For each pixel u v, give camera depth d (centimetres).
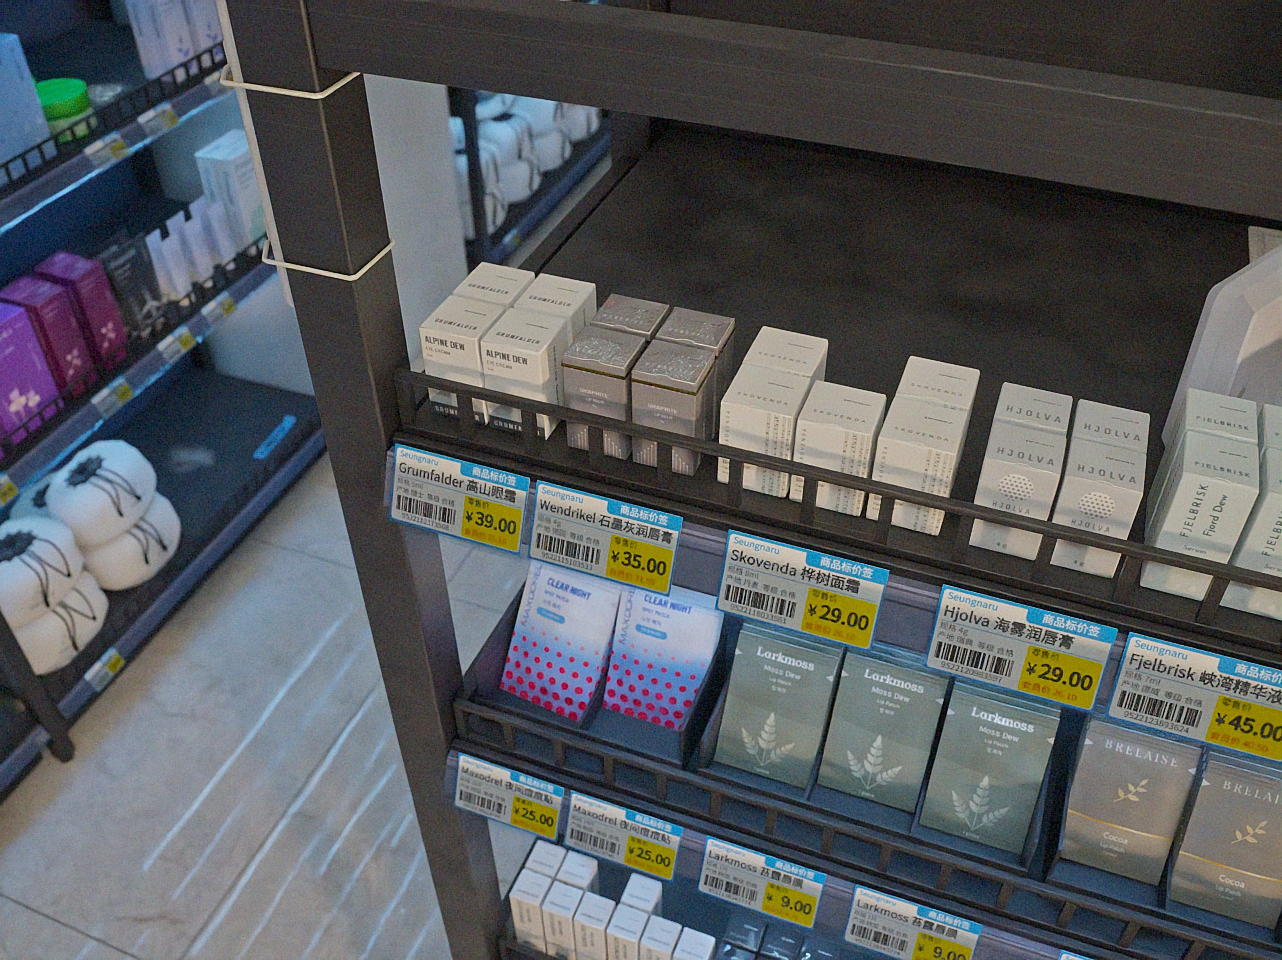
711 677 69.2
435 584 63.4
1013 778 63.1
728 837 65.3
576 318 54.4
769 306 63.4
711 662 68.9
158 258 190.8
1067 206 72.4
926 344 60.5
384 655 66.0
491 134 298.6
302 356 247.9
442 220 271.8
